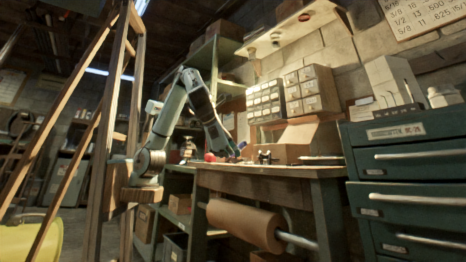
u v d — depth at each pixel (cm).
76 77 102.2
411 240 39.4
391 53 105.2
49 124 88.8
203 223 107.5
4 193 71.4
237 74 223.9
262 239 65.6
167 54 420.9
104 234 233.4
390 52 105.8
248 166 81.5
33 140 83.6
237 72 225.3
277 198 69.6
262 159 82.4
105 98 97.1
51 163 384.7
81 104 463.0
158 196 86.5
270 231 66.4
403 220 39.9
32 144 82.7
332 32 141.0
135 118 128.7
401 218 40.3
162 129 99.9
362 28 123.6
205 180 109.5
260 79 188.5
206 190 117.0
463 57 78.7
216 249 140.5
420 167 45.7
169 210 162.2
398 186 42.9
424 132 47.6
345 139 62.9
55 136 409.5
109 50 419.9
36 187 317.8
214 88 163.0
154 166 92.8
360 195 48.3
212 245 147.6
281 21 148.3
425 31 94.6
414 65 92.6
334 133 115.5
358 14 129.0
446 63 82.8
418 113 50.1
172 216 145.5
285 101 139.2
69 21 341.5
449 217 34.5
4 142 342.4
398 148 50.7
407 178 46.9
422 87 89.1
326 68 128.6
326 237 52.4
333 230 54.1
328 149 115.0
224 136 73.5
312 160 78.9
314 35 153.5
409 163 47.7
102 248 195.7
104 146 85.4
